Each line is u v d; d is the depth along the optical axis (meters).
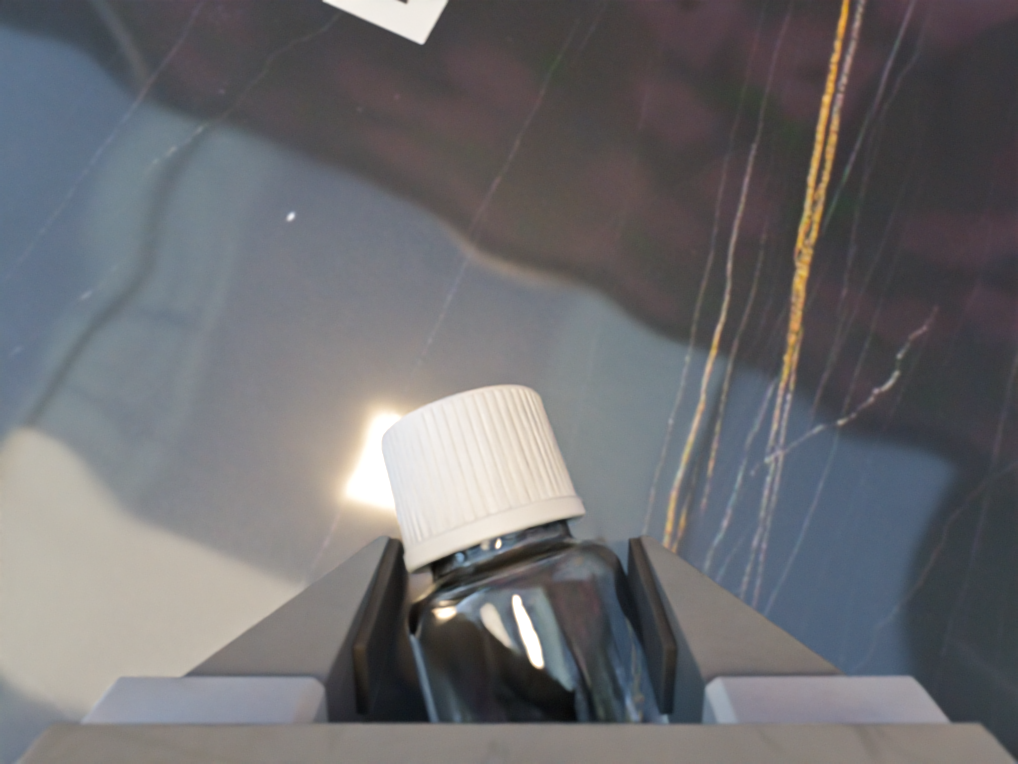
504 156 0.164
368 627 0.102
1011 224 0.172
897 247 0.168
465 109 0.166
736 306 0.161
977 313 0.166
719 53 0.175
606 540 0.147
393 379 0.150
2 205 0.151
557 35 0.172
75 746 0.059
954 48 0.182
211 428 0.145
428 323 0.154
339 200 0.158
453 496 0.114
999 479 0.157
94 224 0.152
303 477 0.144
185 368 0.147
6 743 0.129
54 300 0.148
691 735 0.060
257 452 0.144
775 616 0.146
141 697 0.077
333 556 0.141
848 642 0.147
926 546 0.153
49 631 0.134
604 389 0.154
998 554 0.154
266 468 0.144
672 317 0.159
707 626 0.097
